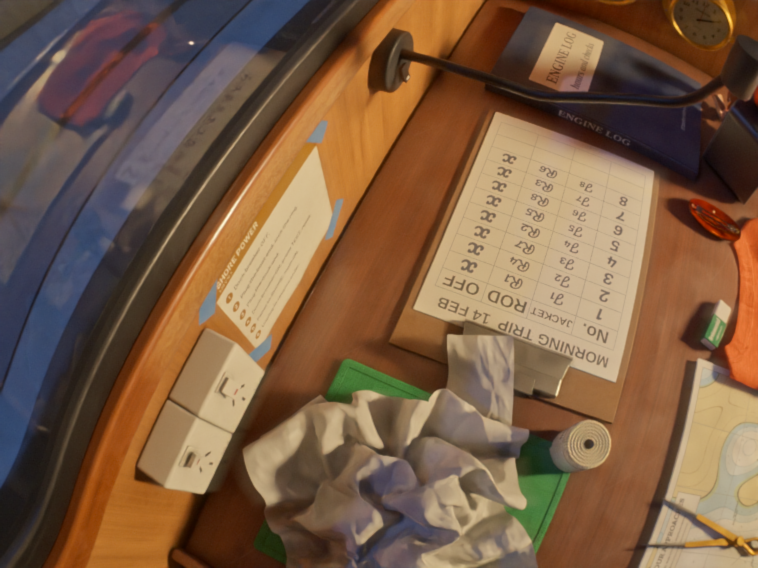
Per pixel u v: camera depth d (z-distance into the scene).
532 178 0.556
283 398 0.463
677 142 0.567
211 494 0.423
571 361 0.464
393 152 0.578
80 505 0.215
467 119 0.598
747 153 0.481
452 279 0.506
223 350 0.329
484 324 0.486
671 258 0.518
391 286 0.509
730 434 0.425
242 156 0.298
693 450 0.423
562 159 0.567
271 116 0.310
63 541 0.203
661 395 0.455
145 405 0.269
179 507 0.381
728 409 0.437
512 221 0.532
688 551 0.375
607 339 0.477
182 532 0.399
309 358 0.479
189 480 0.321
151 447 0.300
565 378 0.463
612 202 0.543
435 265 0.512
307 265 0.480
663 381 0.461
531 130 0.585
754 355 0.456
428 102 0.611
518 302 0.495
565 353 0.472
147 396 0.269
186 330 0.291
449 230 0.529
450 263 0.513
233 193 0.297
